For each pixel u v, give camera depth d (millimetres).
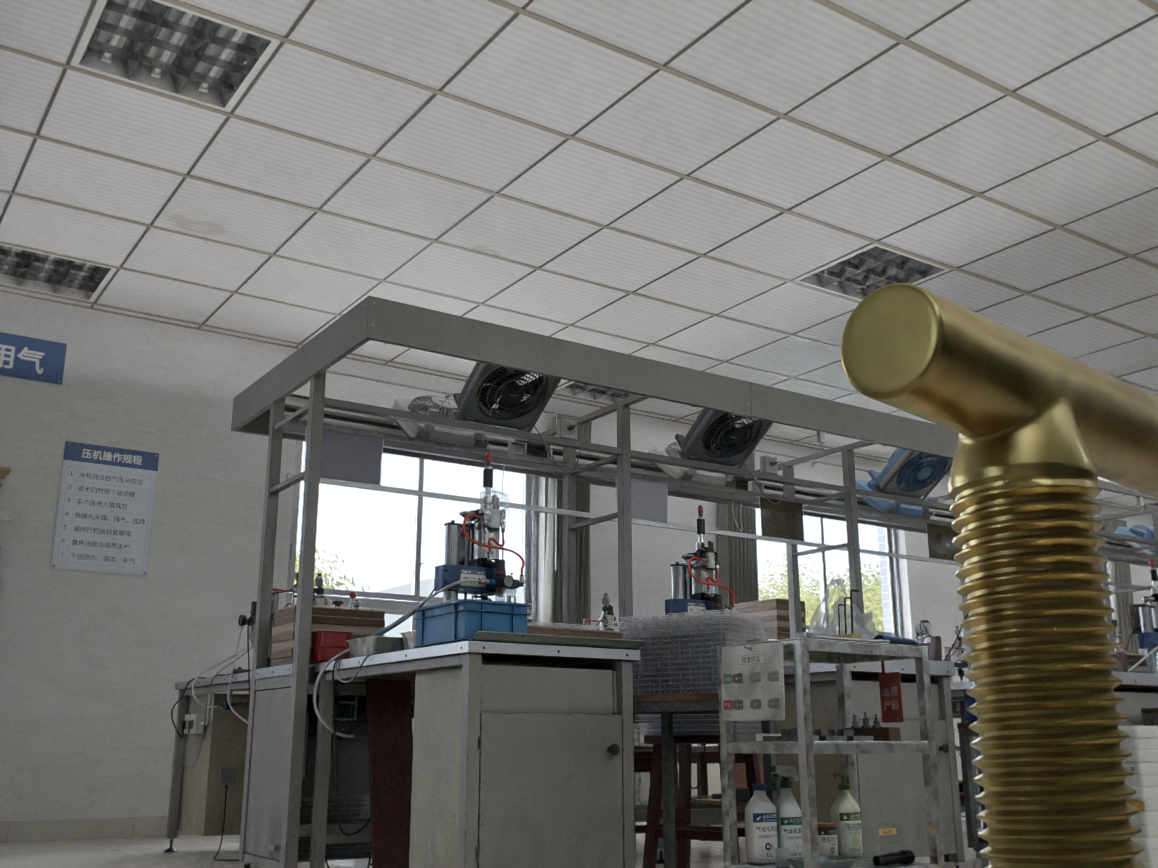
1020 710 147
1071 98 4381
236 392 6864
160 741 6202
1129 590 7613
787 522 5934
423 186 5070
